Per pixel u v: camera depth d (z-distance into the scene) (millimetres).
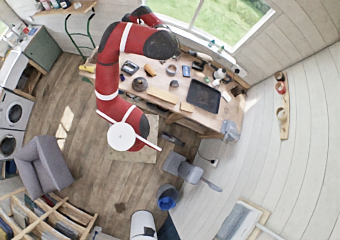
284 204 316
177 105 1045
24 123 1660
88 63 1032
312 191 187
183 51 1100
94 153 1823
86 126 1853
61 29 1196
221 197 917
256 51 643
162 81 1057
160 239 1478
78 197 1717
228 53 865
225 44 756
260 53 631
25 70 1590
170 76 1067
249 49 675
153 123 1004
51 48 1570
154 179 1846
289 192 323
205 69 1104
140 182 1828
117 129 379
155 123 1005
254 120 903
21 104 1421
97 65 403
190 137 1945
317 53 219
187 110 1017
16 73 1099
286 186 362
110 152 960
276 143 572
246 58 781
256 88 959
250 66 831
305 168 280
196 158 1837
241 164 882
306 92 353
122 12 832
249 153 836
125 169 1833
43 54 1463
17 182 1394
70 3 648
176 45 338
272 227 300
